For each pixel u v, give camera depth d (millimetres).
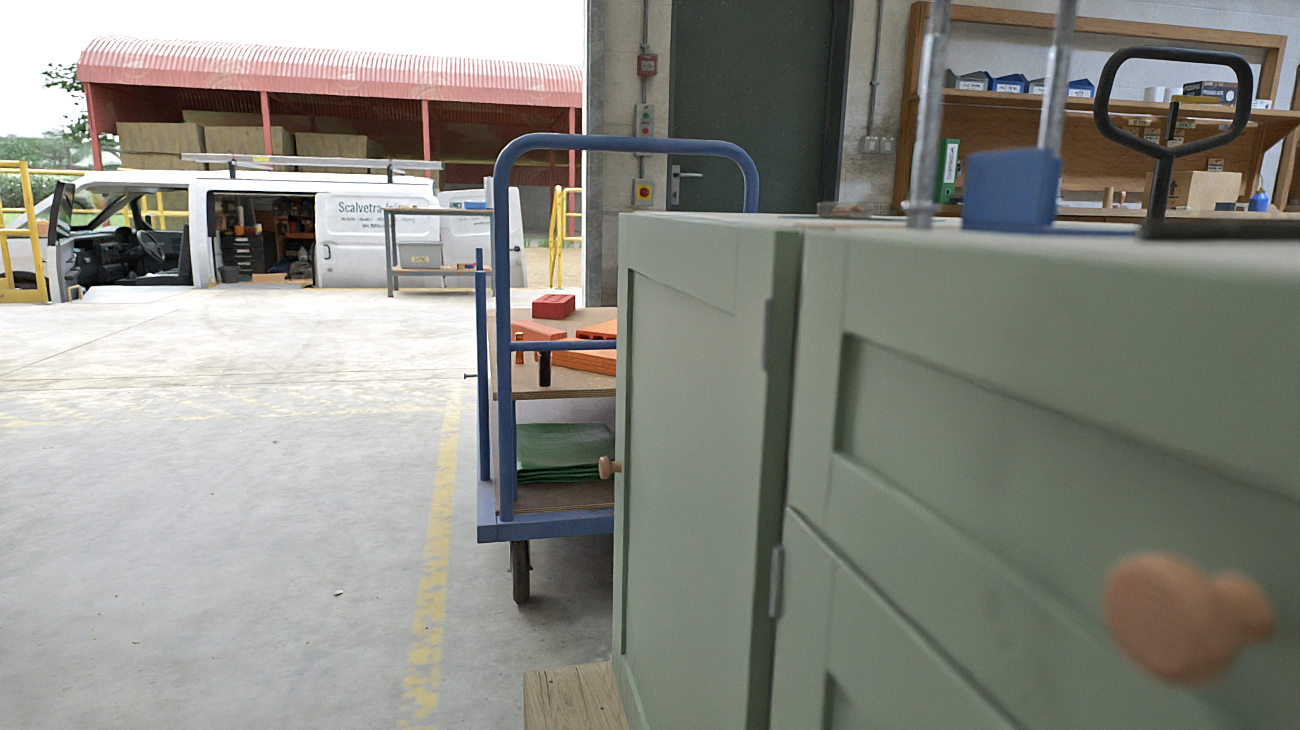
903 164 3810
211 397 3170
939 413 327
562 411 2208
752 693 555
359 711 1261
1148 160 4182
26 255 6591
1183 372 205
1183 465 213
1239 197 4413
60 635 1455
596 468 1674
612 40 3443
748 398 535
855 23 3684
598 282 3560
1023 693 270
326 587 1657
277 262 8046
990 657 287
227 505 2079
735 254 555
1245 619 183
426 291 6915
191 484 2222
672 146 1342
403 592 1643
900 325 343
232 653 1411
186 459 2429
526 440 1831
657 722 884
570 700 1086
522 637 1485
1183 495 214
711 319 639
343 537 1901
